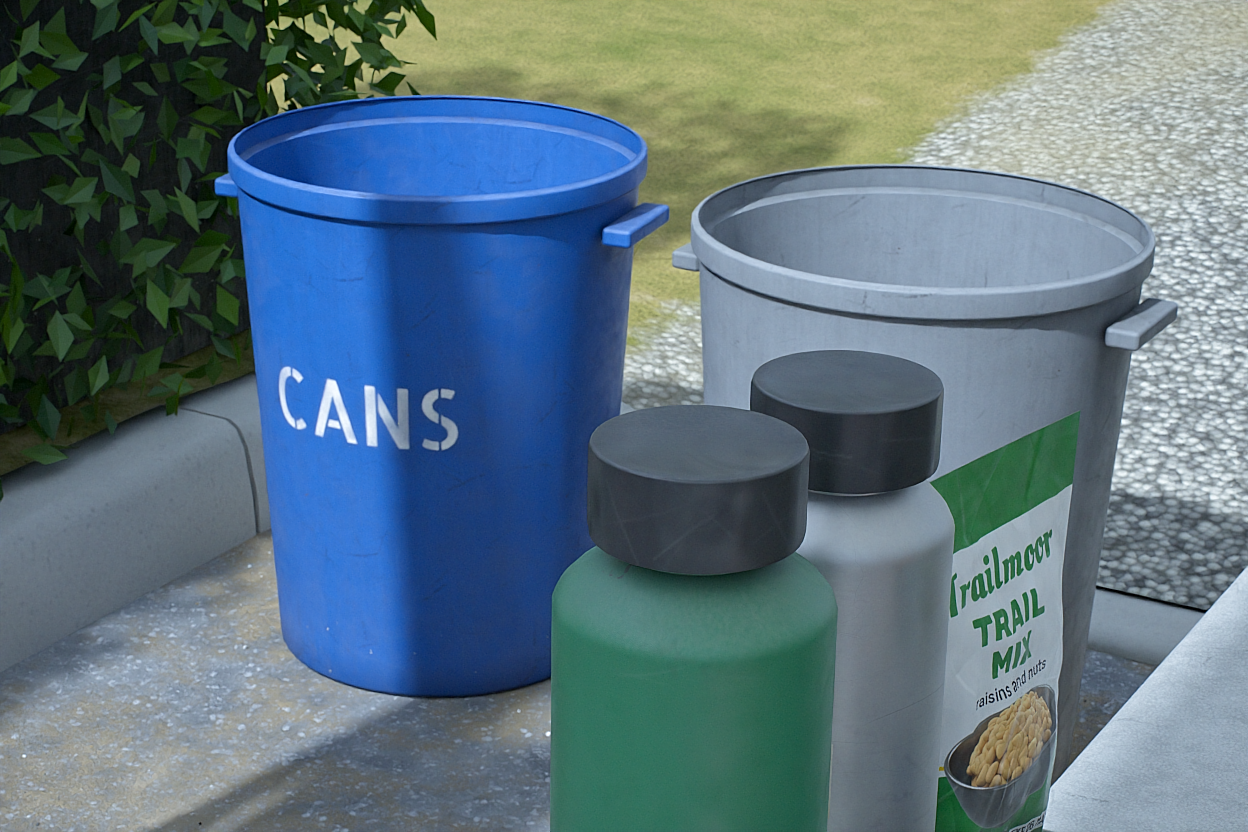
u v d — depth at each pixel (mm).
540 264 2710
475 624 2850
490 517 2802
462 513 2792
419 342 2708
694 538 768
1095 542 2602
